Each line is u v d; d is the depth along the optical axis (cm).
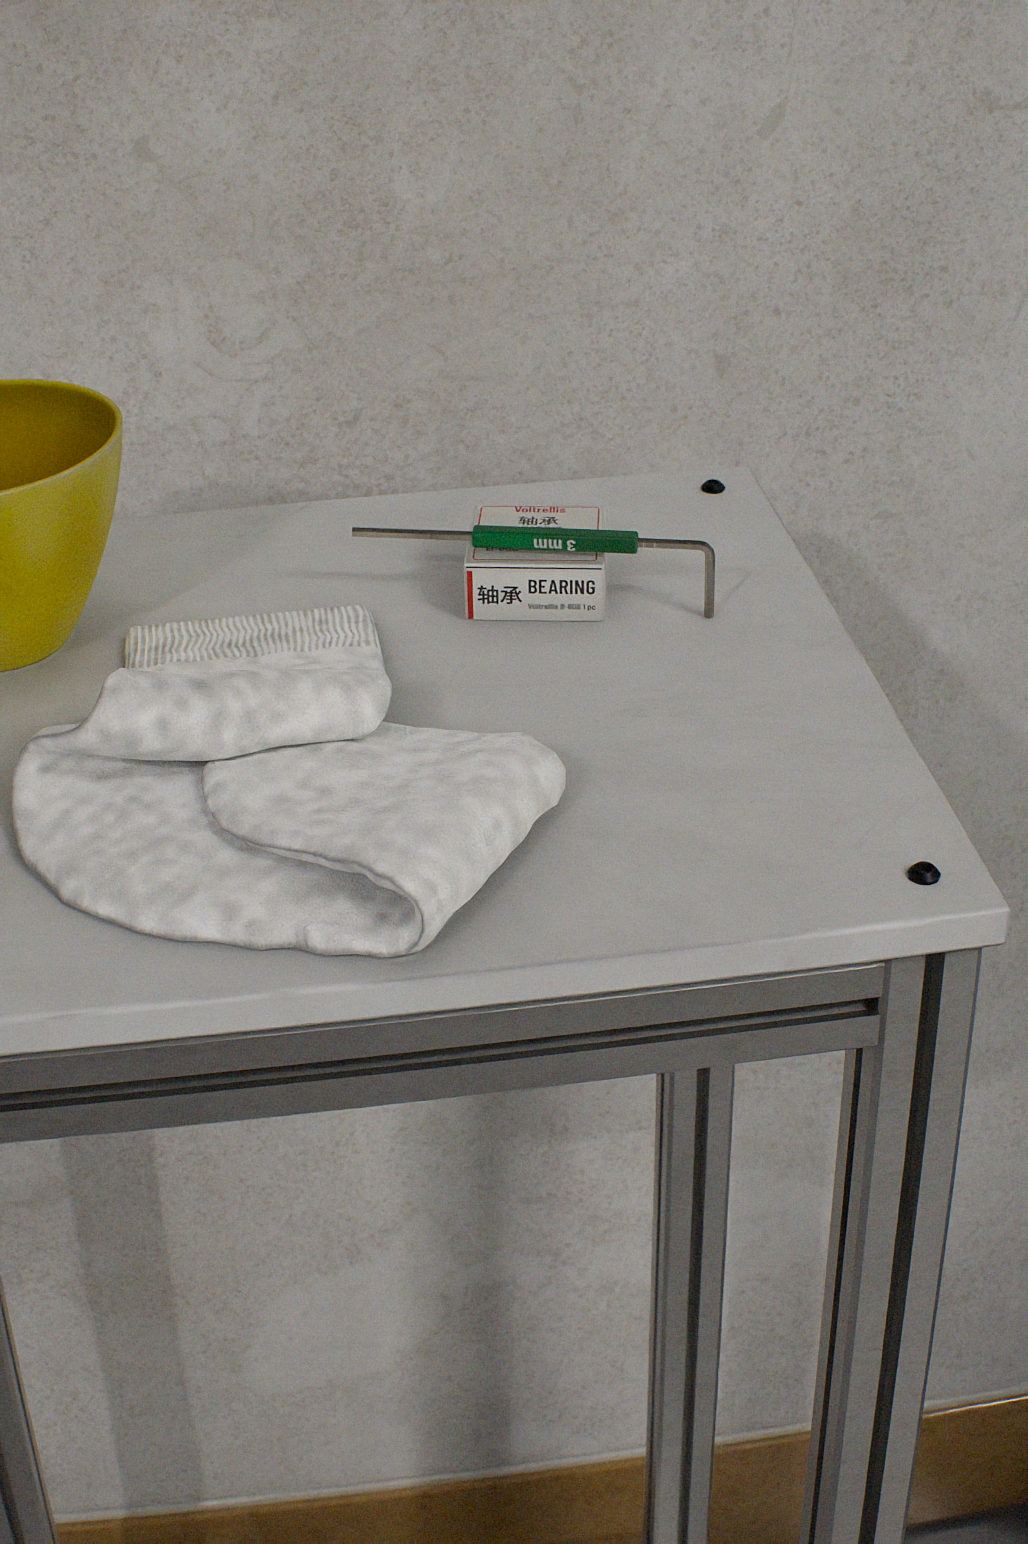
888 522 96.3
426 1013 57.4
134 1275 110.0
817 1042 59.9
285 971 56.4
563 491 82.0
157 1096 57.3
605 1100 109.2
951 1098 61.7
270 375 88.6
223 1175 107.7
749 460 93.8
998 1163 115.8
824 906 58.5
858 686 68.8
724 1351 119.2
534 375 90.4
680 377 91.5
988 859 106.0
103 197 83.9
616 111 85.6
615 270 88.8
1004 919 58.3
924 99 87.2
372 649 70.0
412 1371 116.2
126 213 84.4
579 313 89.4
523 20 83.2
